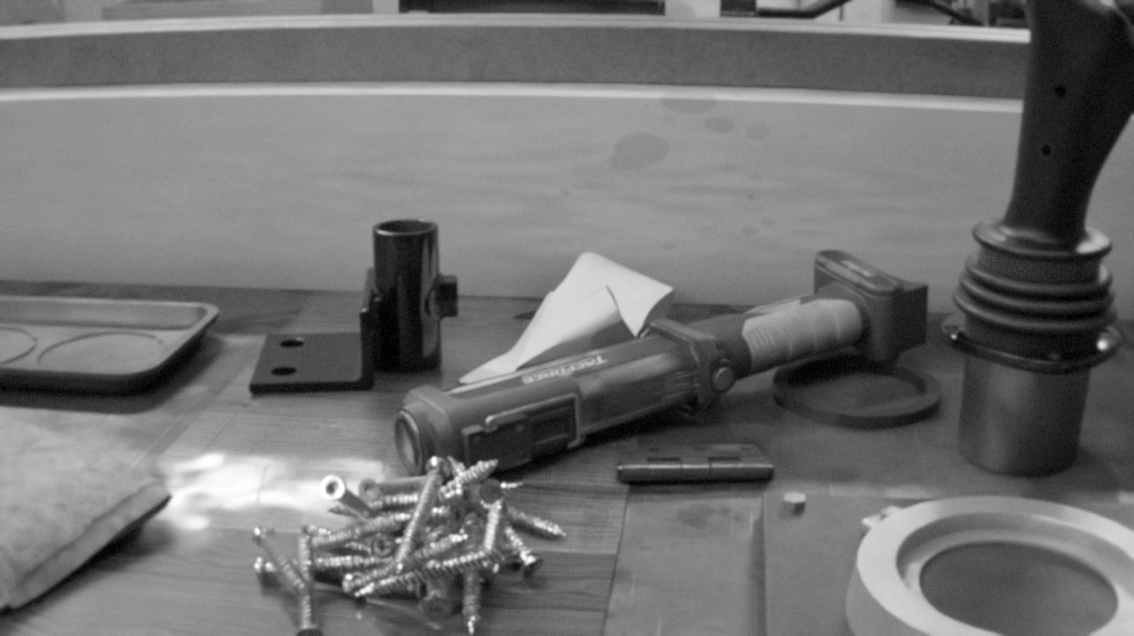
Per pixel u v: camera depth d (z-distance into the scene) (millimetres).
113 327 878
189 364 824
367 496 562
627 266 948
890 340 795
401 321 793
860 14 5297
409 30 968
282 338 844
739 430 728
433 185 944
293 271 979
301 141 944
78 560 559
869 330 797
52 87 1011
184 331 870
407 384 790
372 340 770
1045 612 495
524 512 631
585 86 953
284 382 771
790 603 529
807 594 536
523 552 572
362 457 689
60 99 954
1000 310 644
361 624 532
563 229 944
